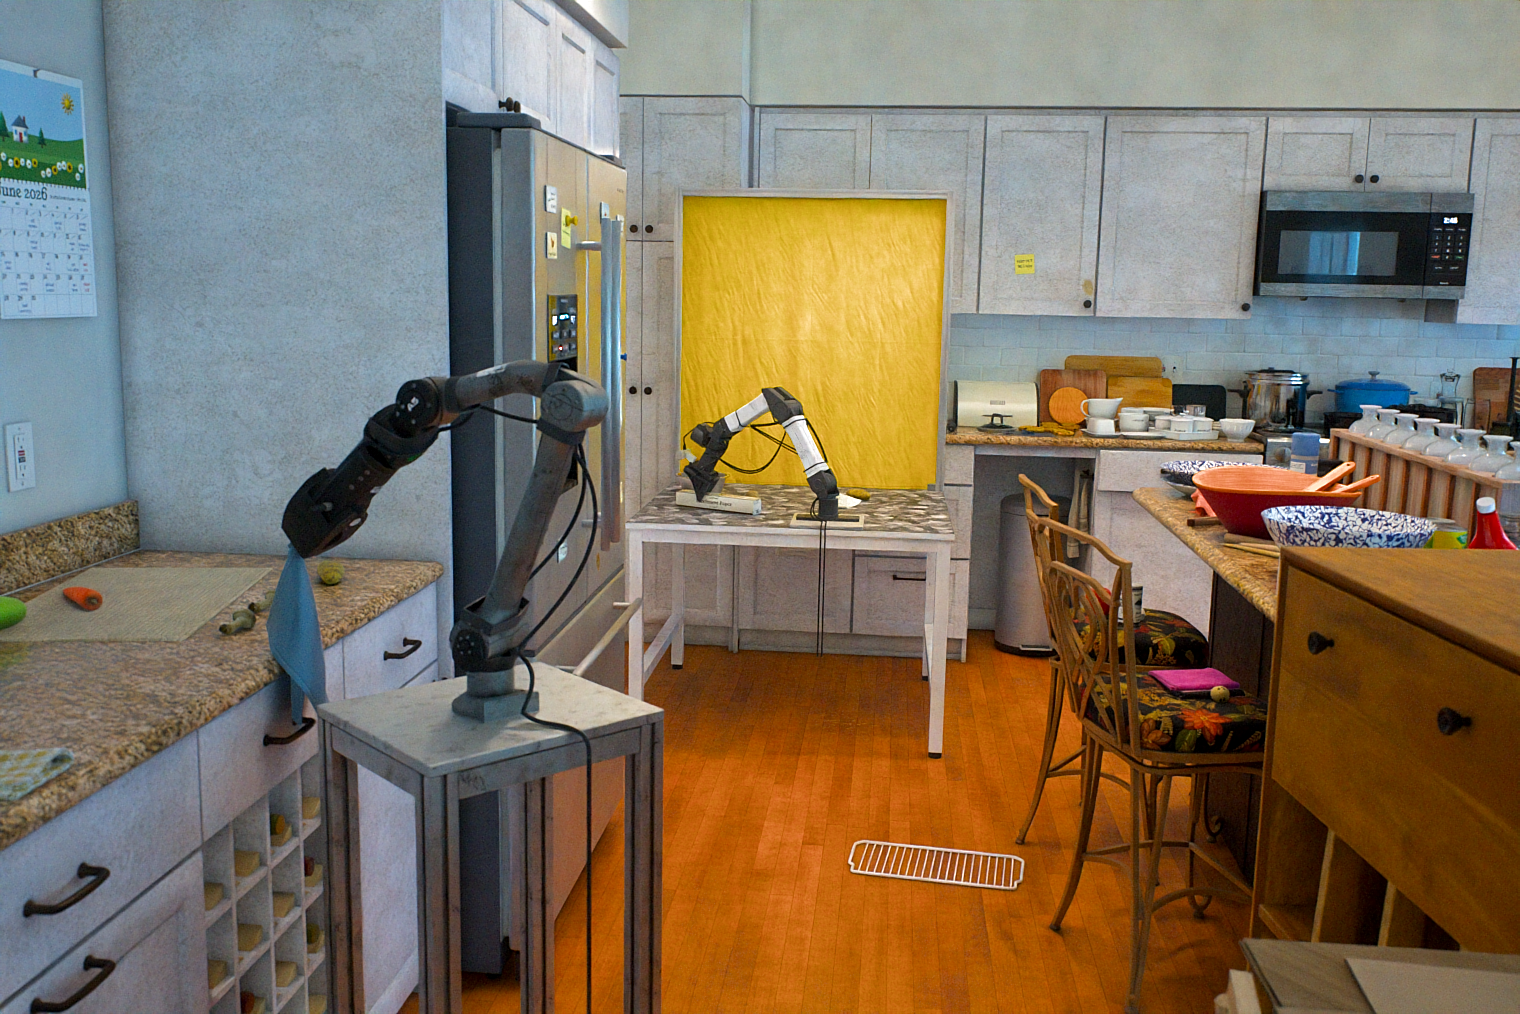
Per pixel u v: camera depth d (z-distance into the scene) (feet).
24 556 7.768
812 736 14.738
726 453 16.980
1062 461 19.130
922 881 11.162
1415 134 17.088
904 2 17.398
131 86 8.501
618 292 10.157
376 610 7.642
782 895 10.854
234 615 6.952
